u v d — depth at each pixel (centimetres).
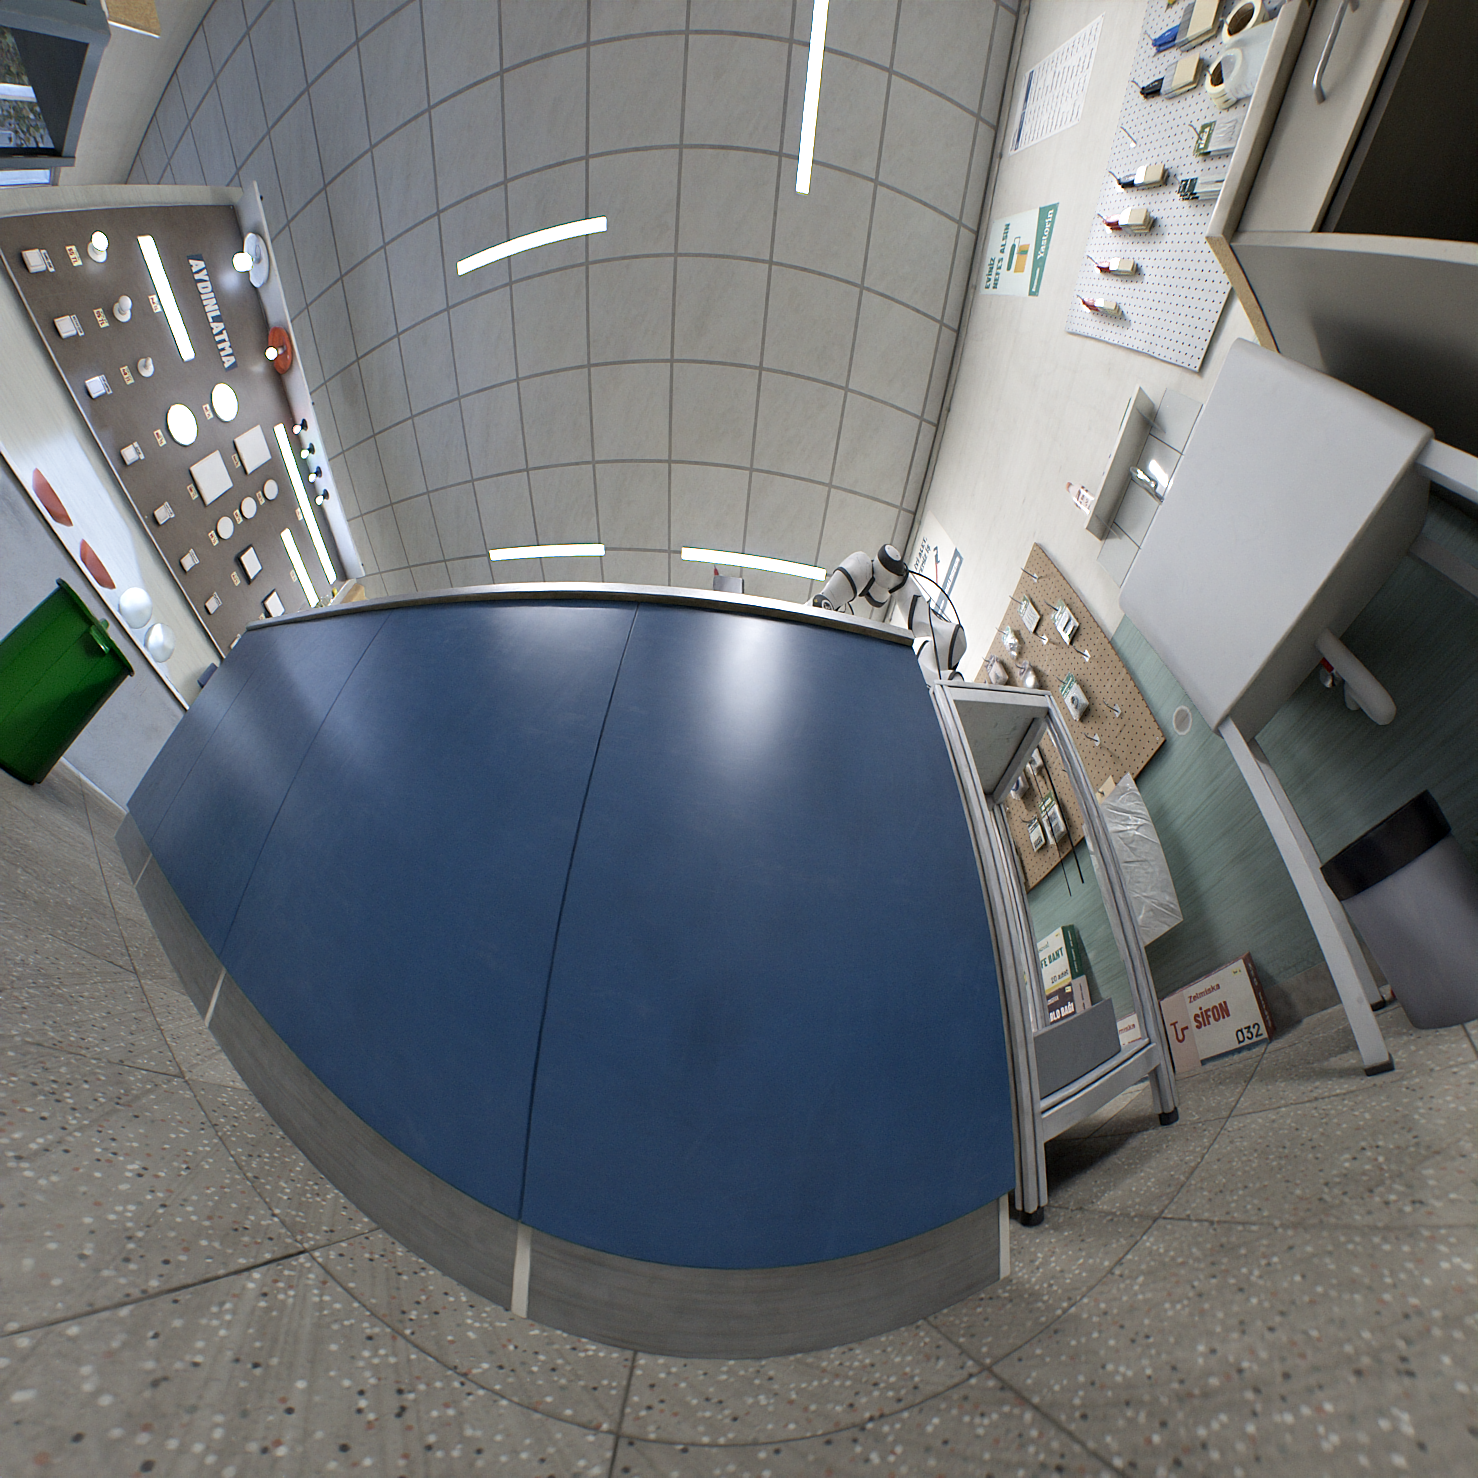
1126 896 44.0
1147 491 50.0
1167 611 34.7
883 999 36.6
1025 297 85.2
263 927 25.3
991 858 55.8
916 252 121.1
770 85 70.2
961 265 117.0
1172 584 32.6
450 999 31.2
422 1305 10.5
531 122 73.5
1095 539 81.2
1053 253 60.3
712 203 120.6
